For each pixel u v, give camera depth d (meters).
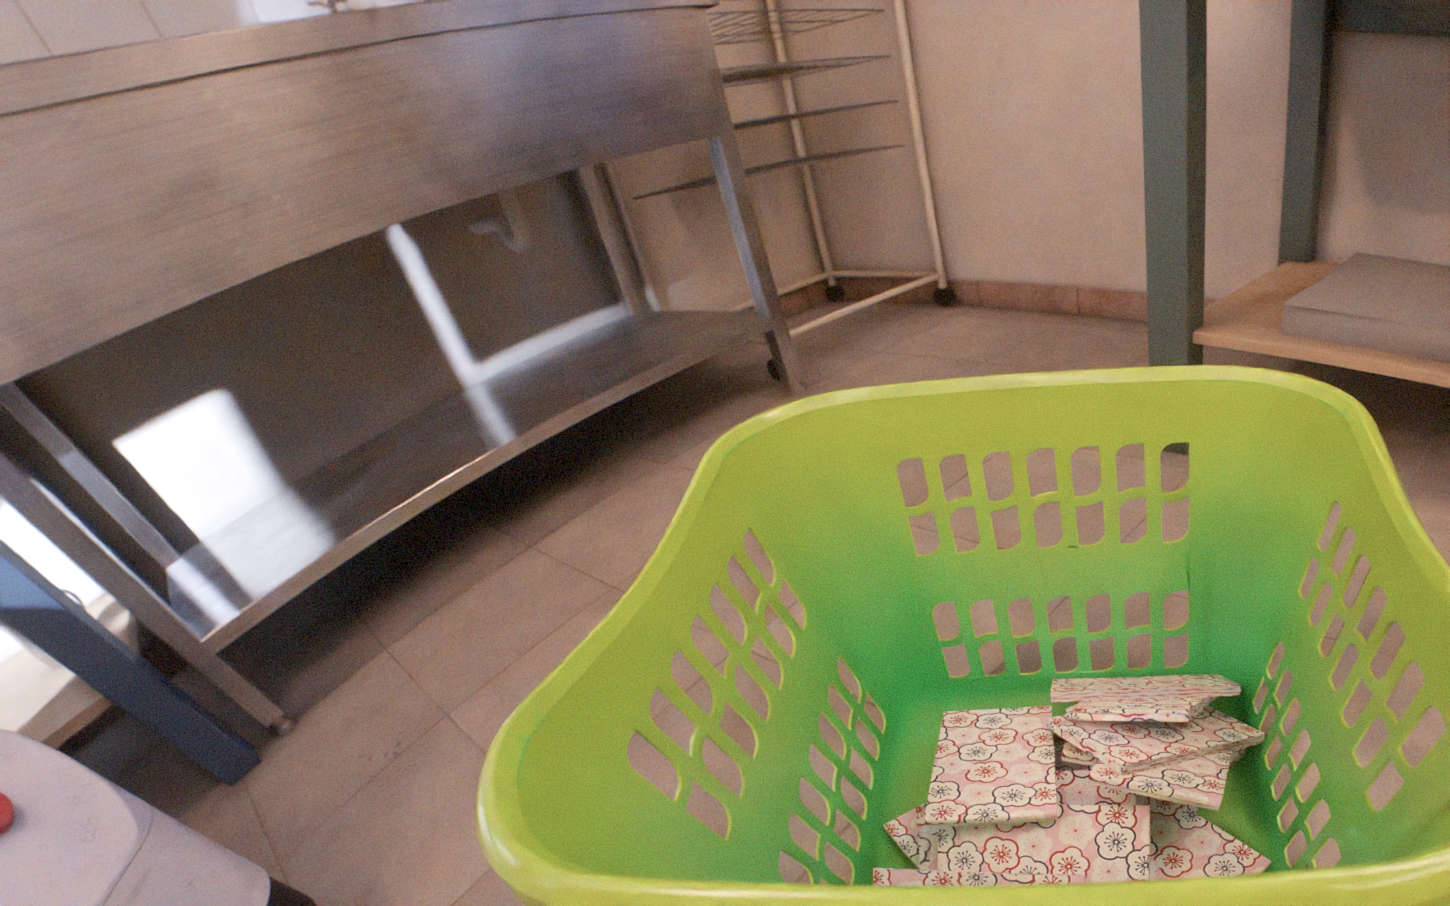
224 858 0.375
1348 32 0.977
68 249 0.308
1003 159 1.449
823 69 1.352
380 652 0.813
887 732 0.634
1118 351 1.471
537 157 0.713
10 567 0.343
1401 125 1.076
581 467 1.212
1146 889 0.201
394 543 1.058
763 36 1.336
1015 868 0.506
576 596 0.890
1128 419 0.516
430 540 1.051
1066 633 0.648
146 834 0.306
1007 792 0.515
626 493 1.111
